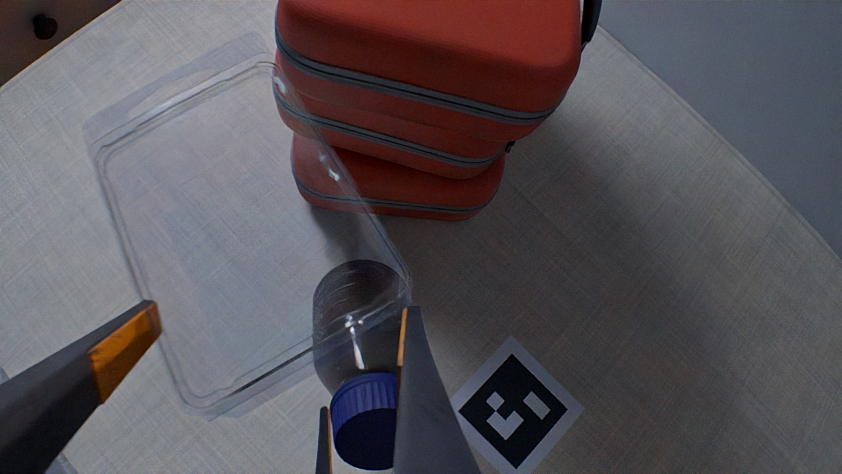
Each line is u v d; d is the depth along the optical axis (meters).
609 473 0.474
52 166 0.487
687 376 0.515
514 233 0.536
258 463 0.435
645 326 0.525
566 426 0.482
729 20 0.513
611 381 0.502
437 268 0.513
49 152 0.491
